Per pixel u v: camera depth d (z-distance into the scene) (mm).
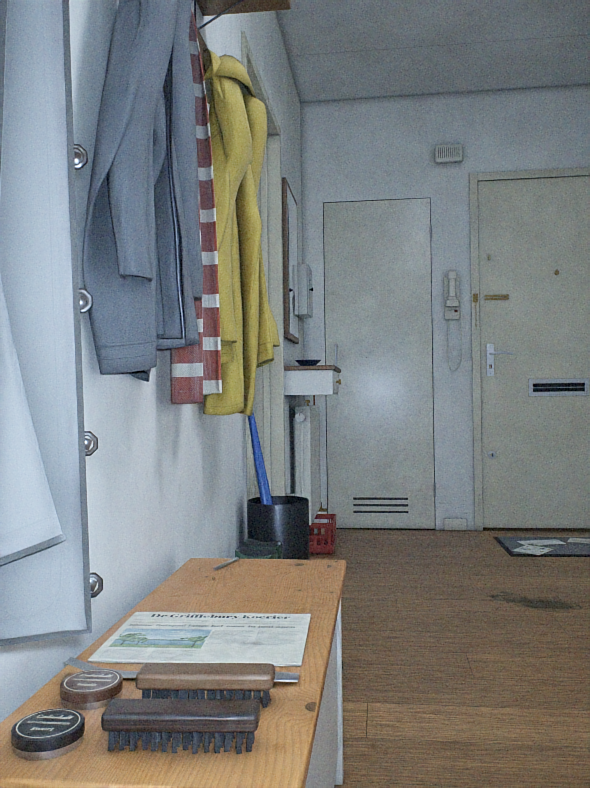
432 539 3929
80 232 1085
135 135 1073
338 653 1468
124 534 1252
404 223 4234
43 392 640
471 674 2035
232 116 1662
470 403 4180
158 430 1453
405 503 4221
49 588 640
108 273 1102
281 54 3470
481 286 4177
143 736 708
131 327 1110
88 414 1105
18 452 603
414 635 2370
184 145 1233
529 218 4147
